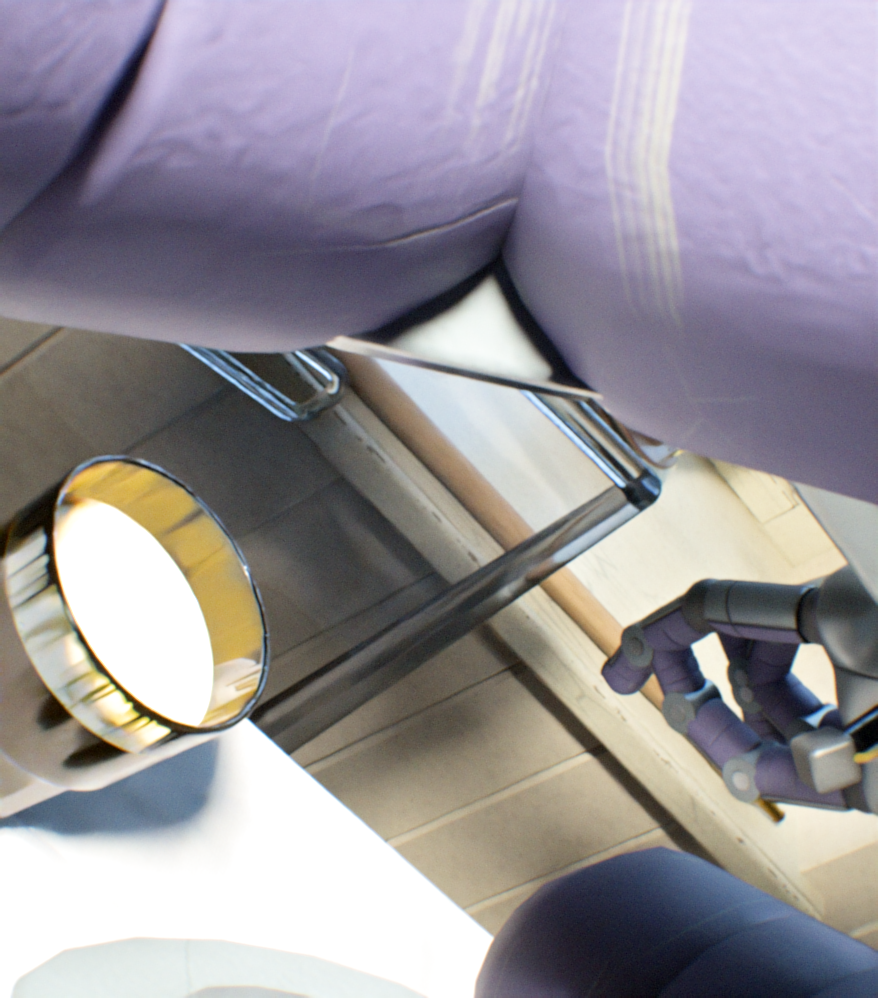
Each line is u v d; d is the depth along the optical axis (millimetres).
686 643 743
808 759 619
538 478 1289
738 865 1310
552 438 1340
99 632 503
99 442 1182
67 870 563
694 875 93
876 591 516
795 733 764
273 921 632
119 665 504
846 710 669
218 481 1189
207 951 68
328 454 1125
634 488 1423
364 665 1274
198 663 533
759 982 82
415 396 1195
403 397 1130
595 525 1332
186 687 523
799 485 505
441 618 1237
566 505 1307
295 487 1183
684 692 749
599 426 1400
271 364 1088
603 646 1234
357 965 658
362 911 676
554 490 1302
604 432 1400
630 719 1237
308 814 677
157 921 585
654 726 1260
